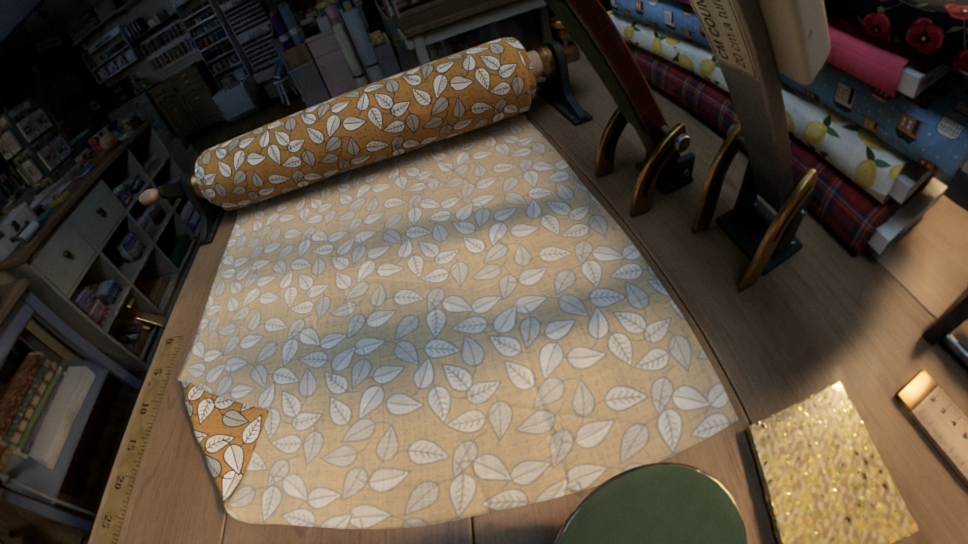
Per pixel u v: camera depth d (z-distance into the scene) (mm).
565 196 362
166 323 482
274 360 356
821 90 128
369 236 461
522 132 491
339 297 396
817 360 85
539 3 1437
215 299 480
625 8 411
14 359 2047
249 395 328
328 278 429
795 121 165
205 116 4591
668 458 126
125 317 1787
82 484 1029
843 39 88
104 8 3963
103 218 1617
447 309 324
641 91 246
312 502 215
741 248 193
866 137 86
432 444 224
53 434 1014
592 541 79
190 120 4634
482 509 167
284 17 2482
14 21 2993
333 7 1603
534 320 271
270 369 347
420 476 206
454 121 486
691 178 276
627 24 427
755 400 108
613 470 143
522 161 443
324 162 535
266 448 270
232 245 577
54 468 916
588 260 287
